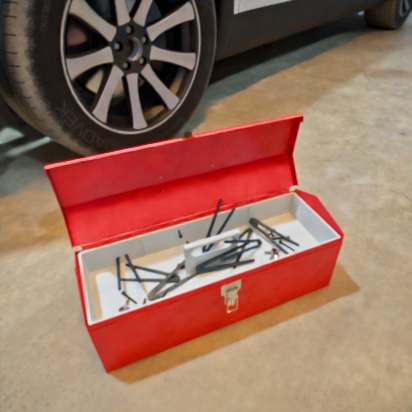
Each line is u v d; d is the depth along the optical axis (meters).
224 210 0.750
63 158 1.250
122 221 0.678
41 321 0.712
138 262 0.713
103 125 1.033
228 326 0.698
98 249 0.665
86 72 1.054
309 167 1.177
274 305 0.726
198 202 0.728
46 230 0.938
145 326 0.585
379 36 2.759
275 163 0.782
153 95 1.294
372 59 2.226
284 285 0.693
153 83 1.167
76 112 0.943
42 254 0.866
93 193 0.647
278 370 0.624
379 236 0.901
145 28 1.065
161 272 0.685
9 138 1.387
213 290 0.603
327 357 0.642
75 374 0.623
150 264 0.708
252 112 1.556
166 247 0.737
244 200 0.762
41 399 0.588
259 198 0.775
